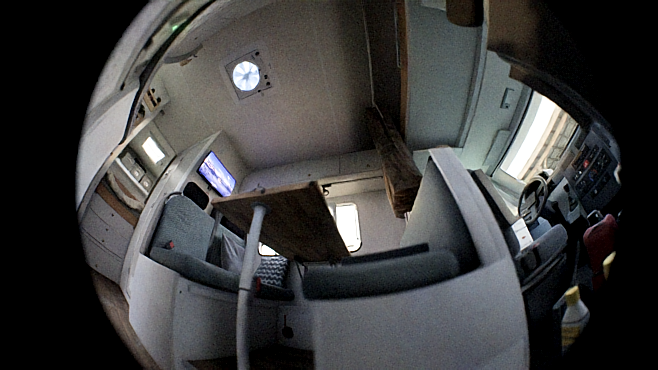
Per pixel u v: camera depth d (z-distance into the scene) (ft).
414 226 2.537
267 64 3.161
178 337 0.561
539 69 0.410
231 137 4.766
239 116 4.227
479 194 1.266
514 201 3.514
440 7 1.129
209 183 3.581
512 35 0.457
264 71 3.317
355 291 0.999
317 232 2.621
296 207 2.004
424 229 2.070
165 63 1.184
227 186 4.377
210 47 2.228
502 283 0.730
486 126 2.847
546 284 0.806
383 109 4.347
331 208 4.590
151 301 0.654
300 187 1.731
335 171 4.963
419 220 2.262
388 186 3.353
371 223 4.766
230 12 1.221
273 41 2.715
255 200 1.836
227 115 4.087
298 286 3.801
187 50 1.535
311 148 5.636
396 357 0.622
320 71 3.598
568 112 0.335
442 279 0.948
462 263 1.067
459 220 1.253
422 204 2.079
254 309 2.147
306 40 2.866
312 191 1.776
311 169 5.164
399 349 0.658
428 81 2.370
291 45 2.907
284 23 2.387
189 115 3.604
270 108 4.248
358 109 4.766
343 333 0.784
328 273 1.120
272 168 5.805
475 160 3.746
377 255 1.452
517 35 0.409
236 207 1.935
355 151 5.896
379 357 0.642
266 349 1.840
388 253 1.440
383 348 0.681
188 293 1.043
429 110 2.857
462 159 3.708
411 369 0.539
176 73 2.280
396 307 0.854
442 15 1.325
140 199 4.017
